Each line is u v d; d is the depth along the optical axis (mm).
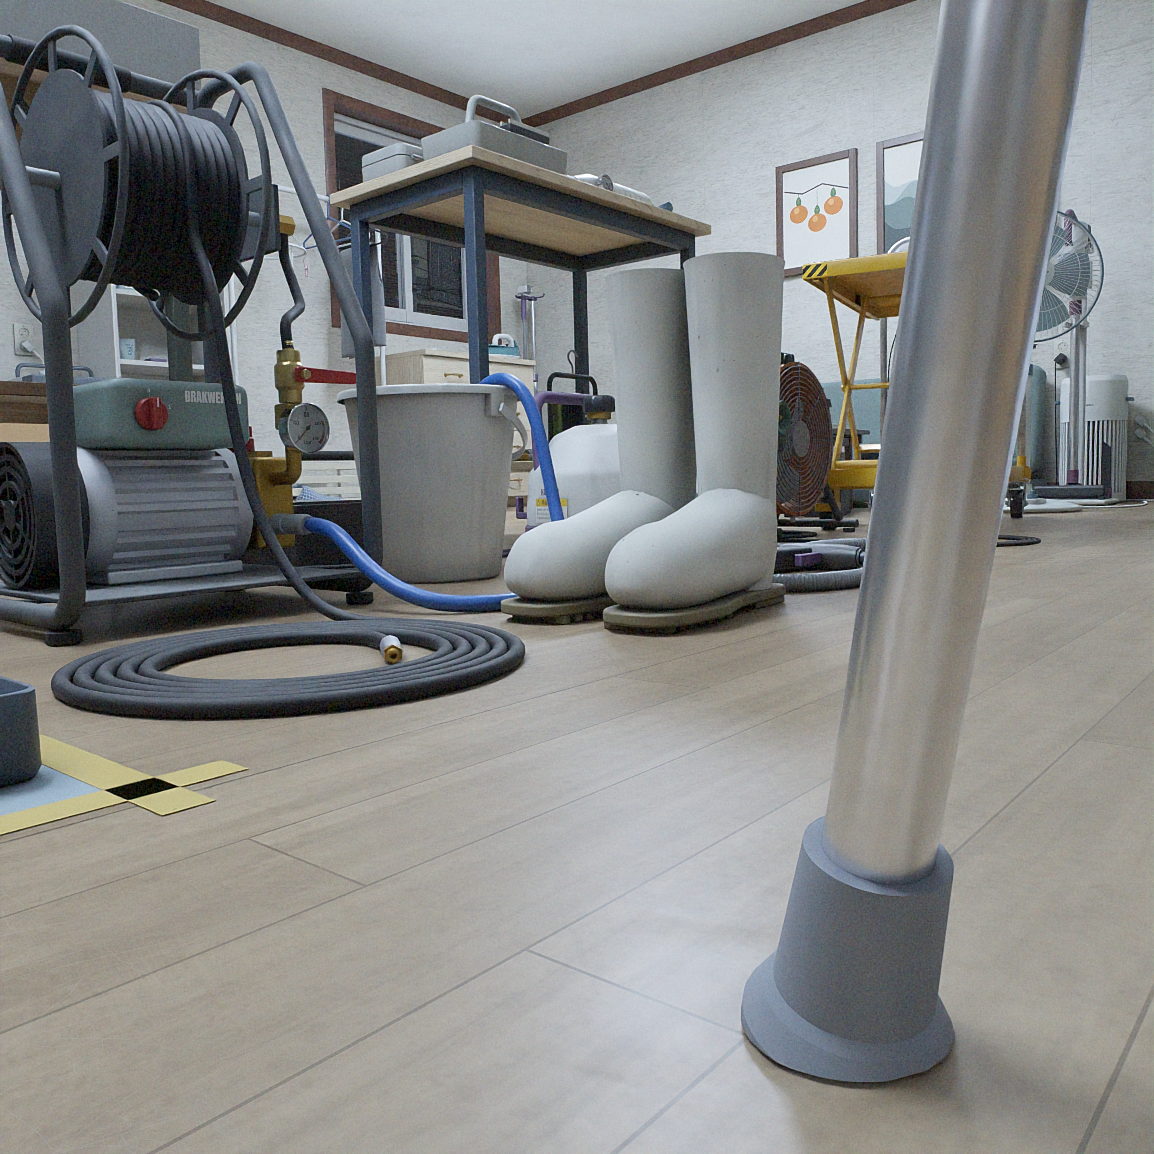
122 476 1028
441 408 1303
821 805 405
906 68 4356
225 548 1133
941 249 175
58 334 838
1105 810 387
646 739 516
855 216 4552
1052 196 171
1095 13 3847
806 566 1390
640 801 417
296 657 793
